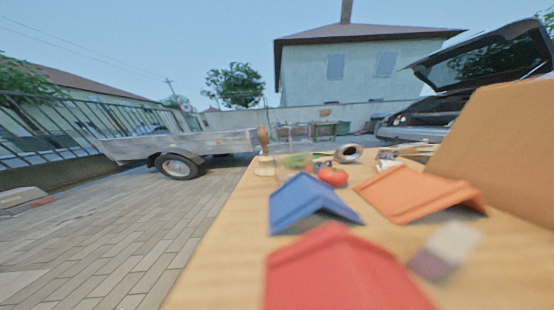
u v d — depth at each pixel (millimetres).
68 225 1018
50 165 1500
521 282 92
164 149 1660
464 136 182
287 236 141
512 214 149
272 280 94
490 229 134
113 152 1646
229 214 182
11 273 679
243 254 124
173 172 1717
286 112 5170
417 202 141
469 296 86
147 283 596
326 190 179
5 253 802
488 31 1226
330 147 3300
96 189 1654
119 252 760
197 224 943
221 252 127
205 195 1340
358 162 362
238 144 1676
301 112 5202
